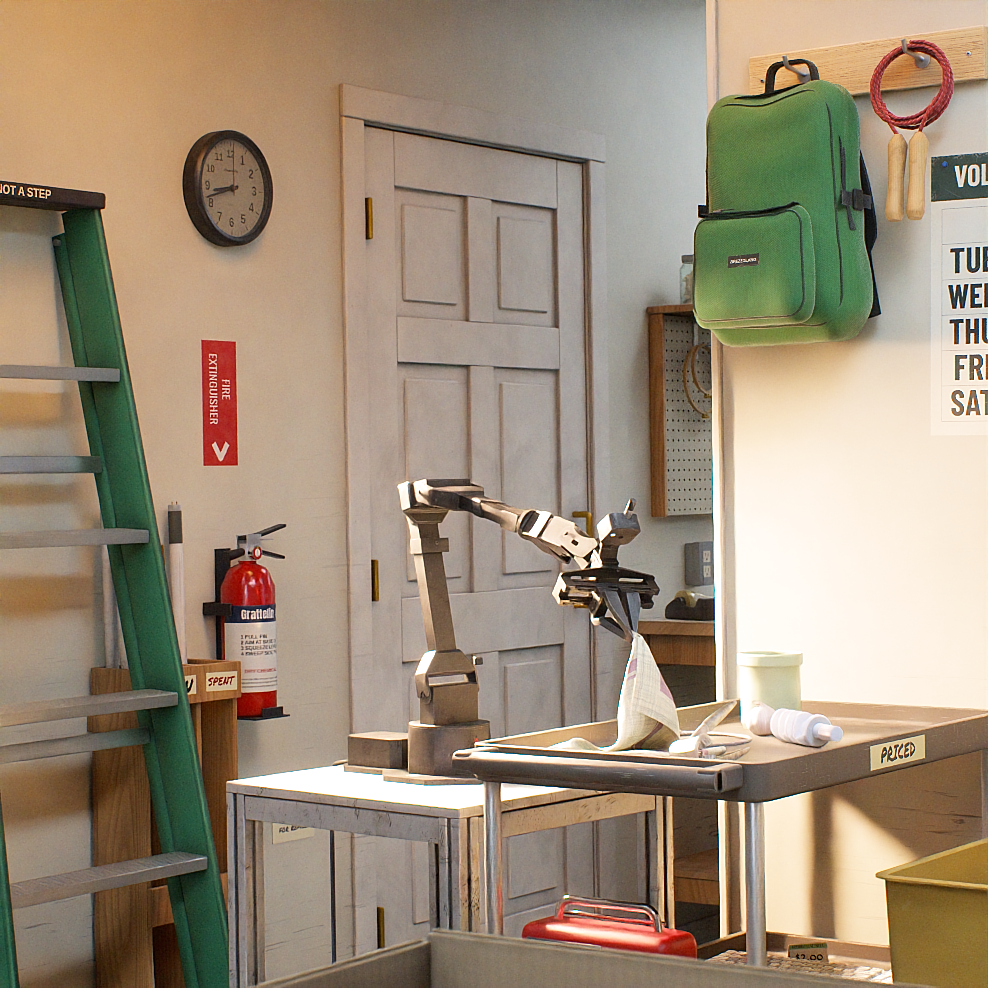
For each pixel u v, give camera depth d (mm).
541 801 3330
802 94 3503
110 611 4349
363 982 1301
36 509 4262
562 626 5616
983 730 3354
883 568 3576
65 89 4329
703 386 6069
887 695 3575
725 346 3737
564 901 3121
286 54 4827
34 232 4264
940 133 3509
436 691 3500
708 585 6157
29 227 4255
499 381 5437
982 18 3466
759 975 1233
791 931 3681
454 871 3208
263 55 4770
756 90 3675
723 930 3741
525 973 1317
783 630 3681
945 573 3514
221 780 4479
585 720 5691
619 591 3221
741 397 3720
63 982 4305
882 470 3574
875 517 3583
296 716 4833
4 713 3850
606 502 5745
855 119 3506
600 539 3212
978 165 3471
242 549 4596
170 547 4502
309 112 4883
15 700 4217
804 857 3665
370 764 3595
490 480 5387
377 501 5055
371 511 5039
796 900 3675
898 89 3532
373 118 5028
